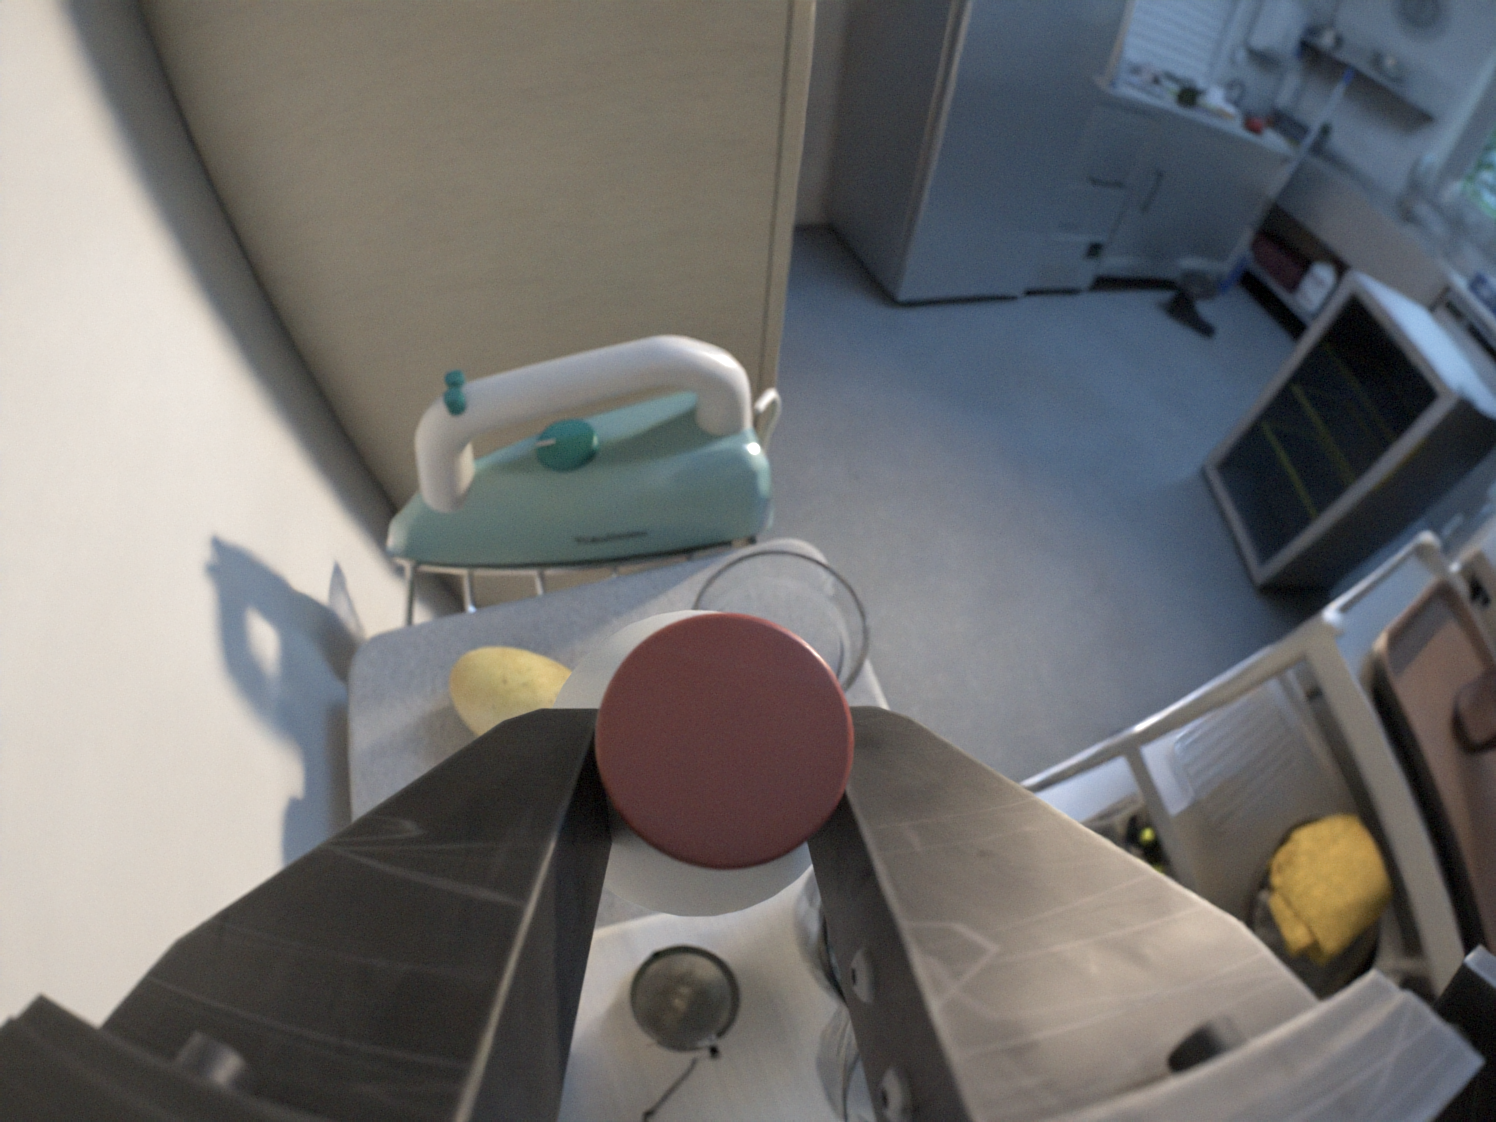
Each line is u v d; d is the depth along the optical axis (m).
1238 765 0.646
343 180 0.314
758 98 0.361
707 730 0.067
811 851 0.090
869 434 1.644
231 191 0.281
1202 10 1.508
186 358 0.257
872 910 0.054
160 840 0.174
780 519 1.474
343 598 0.436
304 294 0.370
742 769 0.065
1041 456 1.635
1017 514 1.512
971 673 1.265
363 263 0.372
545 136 0.344
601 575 0.834
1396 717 0.334
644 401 0.397
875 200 1.879
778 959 0.266
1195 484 1.619
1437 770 0.306
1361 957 0.438
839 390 1.739
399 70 0.270
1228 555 1.469
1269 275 2.251
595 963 0.261
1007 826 0.059
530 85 0.310
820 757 0.067
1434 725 0.331
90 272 0.169
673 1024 0.220
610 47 0.304
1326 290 1.950
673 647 0.070
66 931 0.105
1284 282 2.236
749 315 0.535
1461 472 0.863
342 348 0.423
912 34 1.338
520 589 0.802
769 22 0.313
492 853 0.055
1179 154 1.597
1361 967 0.454
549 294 0.455
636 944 0.267
